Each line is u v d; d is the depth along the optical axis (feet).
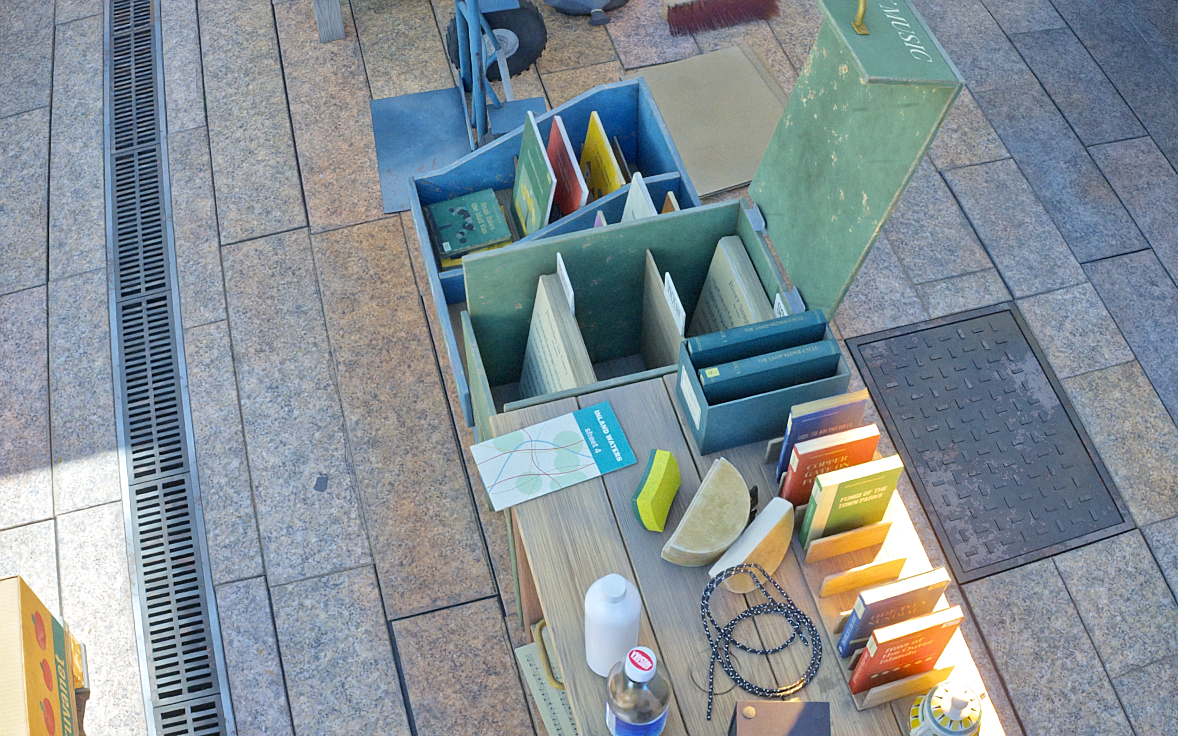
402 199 9.724
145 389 8.710
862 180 5.524
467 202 8.328
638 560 5.298
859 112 5.491
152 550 8.000
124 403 8.634
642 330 7.165
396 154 9.997
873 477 4.942
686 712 4.926
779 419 5.526
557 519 5.398
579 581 5.237
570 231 7.820
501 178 8.524
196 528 8.102
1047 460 8.558
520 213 8.283
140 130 10.179
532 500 5.447
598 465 5.541
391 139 10.093
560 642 5.082
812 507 5.052
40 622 6.617
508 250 6.310
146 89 10.469
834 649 5.063
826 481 4.895
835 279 5.810
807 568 5.263
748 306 6.359
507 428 5.648
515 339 6.915
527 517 5.400
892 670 4.848
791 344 5.570
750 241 6.513
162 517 8.138
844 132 5.621
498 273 6.422
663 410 5.720
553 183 7.524
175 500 8.243
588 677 5.000
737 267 6.493
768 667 5.040
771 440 5.400
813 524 5.131
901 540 5.374
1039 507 8.347
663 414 5.708
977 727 4.525
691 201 7.601
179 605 7.789
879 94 5.332
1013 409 8.790
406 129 10.159
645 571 5.270
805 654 5.074
